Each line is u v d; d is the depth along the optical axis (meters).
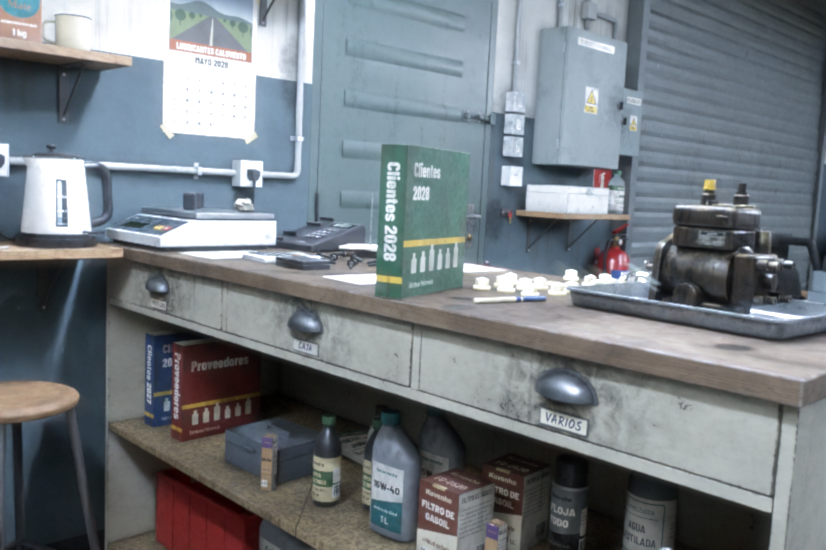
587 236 3.802
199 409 2.075
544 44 3.374
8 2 1.854
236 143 2.436
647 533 1.352
